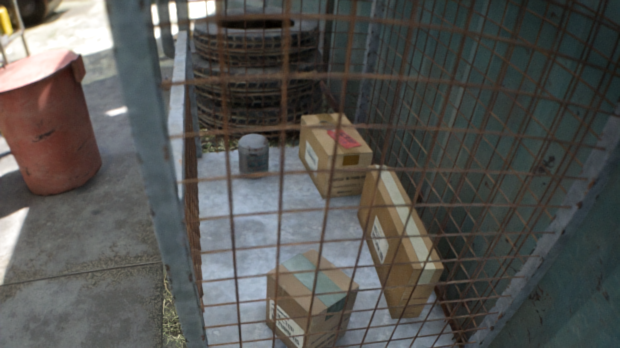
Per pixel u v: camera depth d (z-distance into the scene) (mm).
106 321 1004
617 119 330
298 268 747
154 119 298
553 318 630
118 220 1224
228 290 937
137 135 308
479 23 652
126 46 243
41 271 1107
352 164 1043
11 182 1386
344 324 815
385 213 869
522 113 626
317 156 1084
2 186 1375
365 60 1035
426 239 798
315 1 1651
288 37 264
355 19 253
